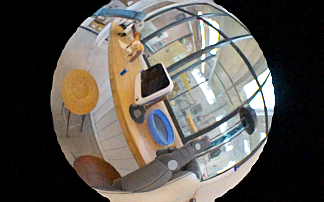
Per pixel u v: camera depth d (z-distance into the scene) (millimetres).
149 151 267
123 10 279
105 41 1944
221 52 3030
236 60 2243
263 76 1056
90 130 832
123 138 646
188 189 51
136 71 504
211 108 6636
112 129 707
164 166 77
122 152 646
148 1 926
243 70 2127
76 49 792
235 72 2804
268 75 207
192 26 3205
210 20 1945
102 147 779
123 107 271
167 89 306
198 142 114
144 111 291
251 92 2318
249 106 234
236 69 2633
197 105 7099
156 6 1706
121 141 654
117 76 312
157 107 524
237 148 4739
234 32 1246
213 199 119
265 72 826
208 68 6289
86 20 563
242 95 3009
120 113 268
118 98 277
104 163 286
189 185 56
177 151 99
